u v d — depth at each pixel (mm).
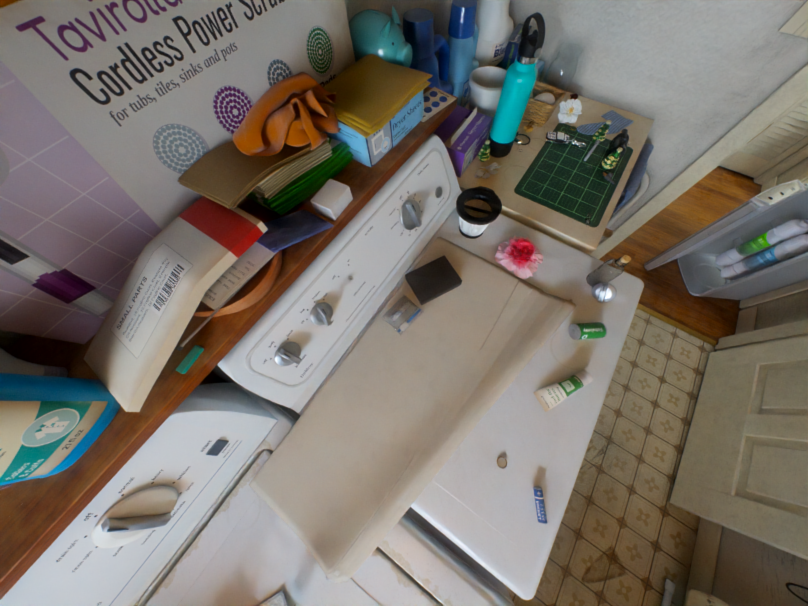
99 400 266
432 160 569
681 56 676
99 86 230
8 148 207
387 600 385
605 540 1107
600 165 725
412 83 401
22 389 215
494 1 692
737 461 1010
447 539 469
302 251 367
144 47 240
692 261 1629
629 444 1246
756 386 1112
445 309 551
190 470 389
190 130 300
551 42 795
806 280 1258
